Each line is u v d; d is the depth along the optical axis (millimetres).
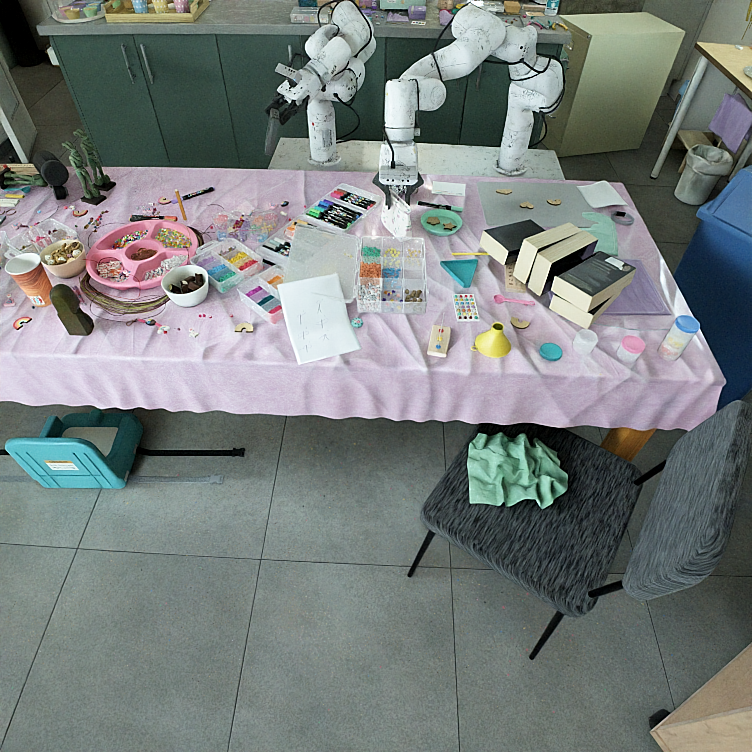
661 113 3796
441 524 1200
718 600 1528
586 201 1564
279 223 1469
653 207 2937
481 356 1148
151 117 2527
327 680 1386
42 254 1289
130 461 1780
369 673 1399
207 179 1624
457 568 1592
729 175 3209
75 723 1305
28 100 3828
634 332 1204
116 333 1180
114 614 1484
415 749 1286
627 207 1554
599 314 1215
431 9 2342
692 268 1782
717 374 1123
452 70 1297
